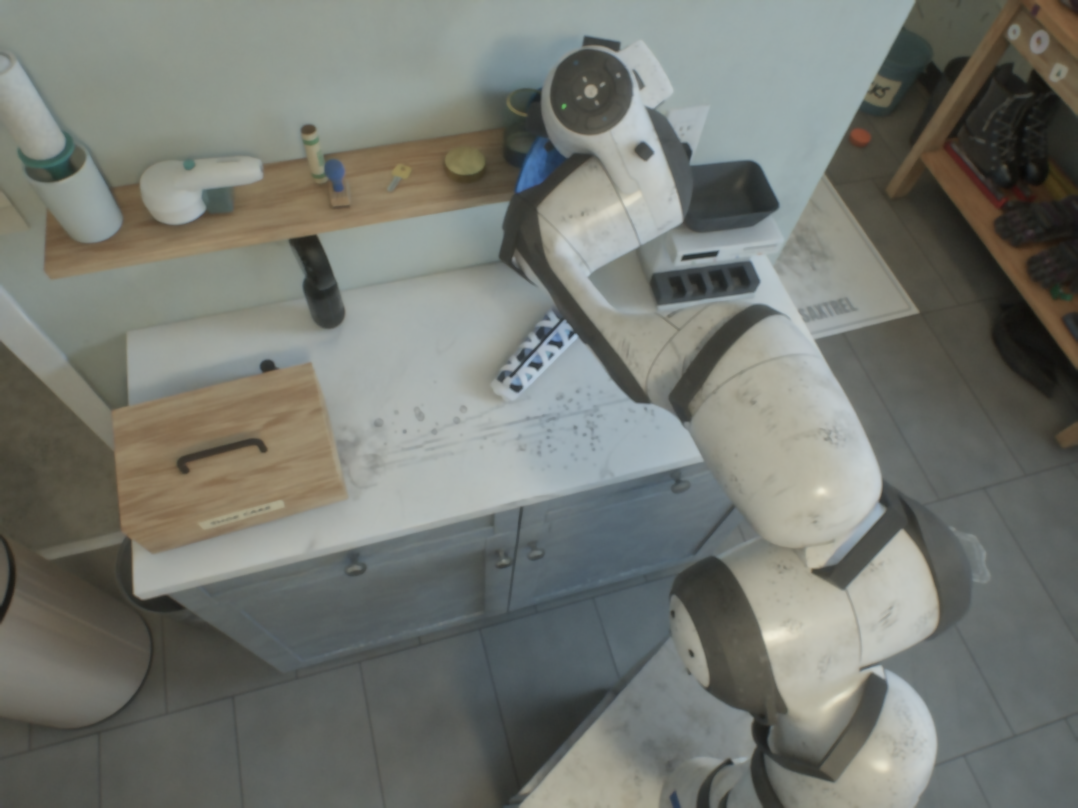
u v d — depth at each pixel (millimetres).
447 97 958
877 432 2195
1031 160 2316
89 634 1481
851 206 2654
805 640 481
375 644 1677
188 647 1783
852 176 2732
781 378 486
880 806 492
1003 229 2294
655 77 728
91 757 1654
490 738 1724
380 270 1213
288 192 941
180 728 1695
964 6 2748
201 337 1166
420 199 948
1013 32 2076
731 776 824
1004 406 2267
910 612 490
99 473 1988
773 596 488
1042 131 2314
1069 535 2065
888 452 2163
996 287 2505
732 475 493
